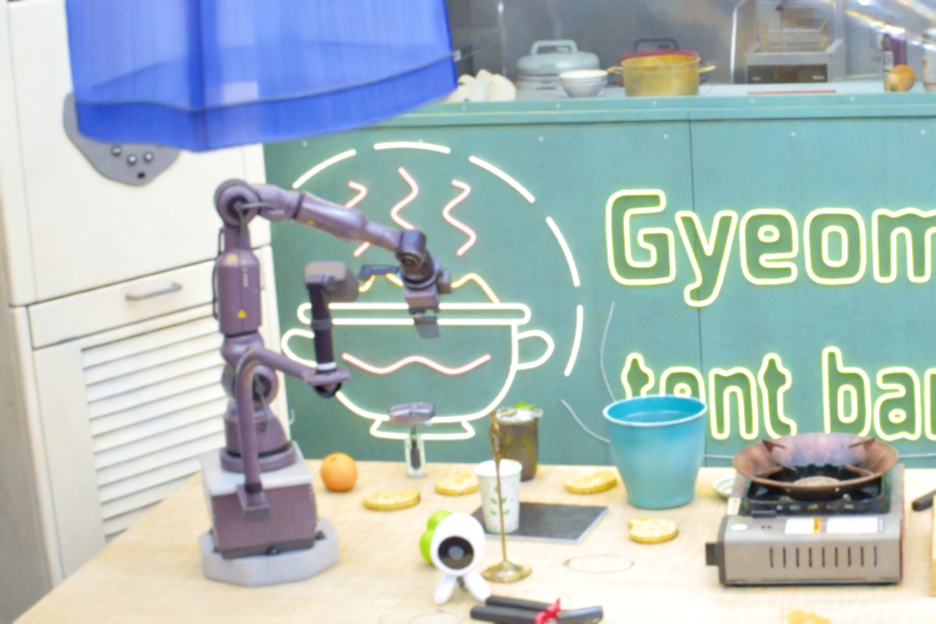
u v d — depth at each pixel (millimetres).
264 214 3208
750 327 4381
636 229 4376
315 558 3272
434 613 3101
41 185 3565
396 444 4579
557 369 4475
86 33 1117
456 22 7386
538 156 4378
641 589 3171
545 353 4472
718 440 4448
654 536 3366
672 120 4312
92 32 1112
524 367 4477
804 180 4293
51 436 3630
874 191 4273
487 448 4544
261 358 2962
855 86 4510
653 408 3642
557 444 4513
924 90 4406
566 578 3230
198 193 3846
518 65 7046
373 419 4576
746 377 4407
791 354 4379
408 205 4451
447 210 4428
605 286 4416
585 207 4385
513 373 4484
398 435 4563
